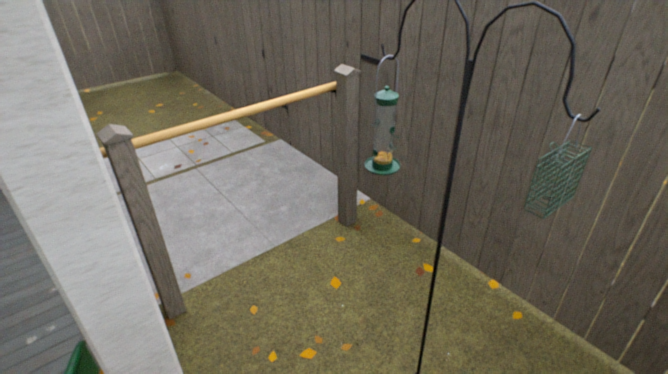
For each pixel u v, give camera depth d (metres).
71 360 1.054
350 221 2.715
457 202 2.280
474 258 2.333
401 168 2.544
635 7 1.363
